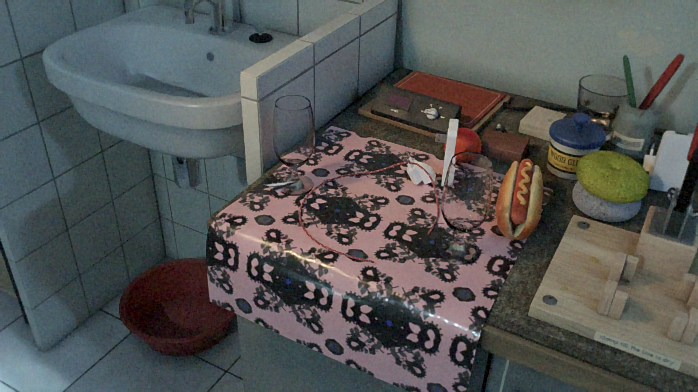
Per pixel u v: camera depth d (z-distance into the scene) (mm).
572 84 1182
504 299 774
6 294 1914
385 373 826
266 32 1420
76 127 1605
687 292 745
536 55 1188
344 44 1116
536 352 718
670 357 685
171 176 1865
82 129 1623
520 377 803
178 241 2001
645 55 1096
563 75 1182
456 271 811
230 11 1474
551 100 1215
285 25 1419
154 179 1911
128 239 1891
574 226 866
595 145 952
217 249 885
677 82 1094
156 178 1904
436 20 1251
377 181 976
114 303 1892
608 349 713
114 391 1637
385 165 1014
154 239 1991
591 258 811
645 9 1065
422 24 1269
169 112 1145
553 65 1182
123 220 1847
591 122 1002
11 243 1537
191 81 1469
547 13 1143
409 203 931
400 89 1123
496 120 1149
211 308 1878
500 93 1208
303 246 843
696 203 949
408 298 775
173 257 2056
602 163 898
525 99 1221
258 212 903
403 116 1107
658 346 694
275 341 1020
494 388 834
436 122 1081
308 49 1016
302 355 1003
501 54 1220
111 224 1809
